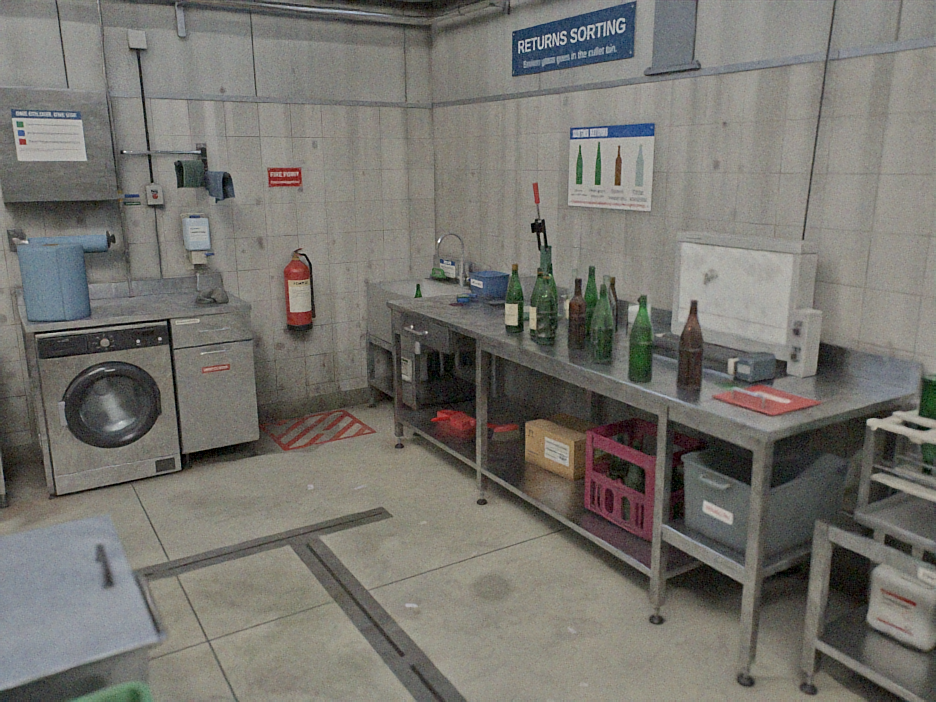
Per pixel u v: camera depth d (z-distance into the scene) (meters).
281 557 3.387
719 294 3.176
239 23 4.577
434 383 5.265
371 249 5.289
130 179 4.438
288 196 4.923
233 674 2.628
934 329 2.667
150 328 4.068
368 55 5.014
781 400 2.583
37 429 4.391
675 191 3.563
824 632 2.502
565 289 4.267
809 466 2.825
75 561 1.922
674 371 2.966
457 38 4.949
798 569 3.261
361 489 4.072
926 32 2.574
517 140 4.543
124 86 4.333
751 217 3.231
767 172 3.140
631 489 3.111
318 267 5.118
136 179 4.454
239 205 4.777
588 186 4.059
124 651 1.579
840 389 2.727
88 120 4.013
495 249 4.886
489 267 4.874
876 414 2.881
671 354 3.173
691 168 3.467
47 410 3.899
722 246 3.133
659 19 3.496
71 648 1.583
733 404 2.568
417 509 3.836
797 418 2.429
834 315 2.971
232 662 2.690
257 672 2.636
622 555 2.999
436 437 4.245
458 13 4.678
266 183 4.836
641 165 3.718
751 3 3.110
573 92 4.073
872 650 2.414
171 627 2.894
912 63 2.622
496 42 4.598
